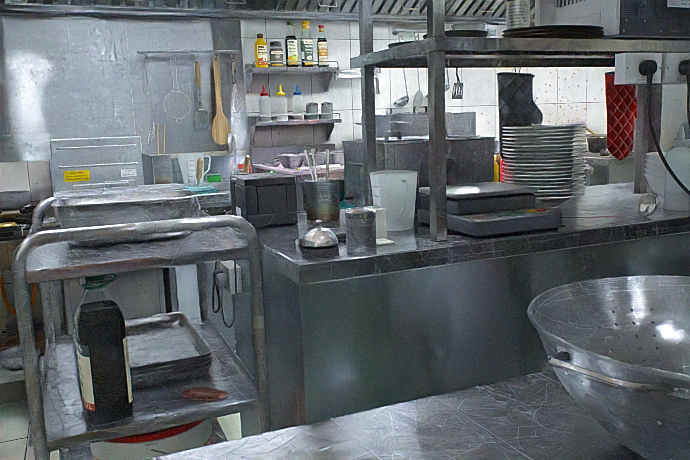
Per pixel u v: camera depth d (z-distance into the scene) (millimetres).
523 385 708
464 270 1519
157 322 1863
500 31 4146
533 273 1598
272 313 1590
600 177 3706
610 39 1622
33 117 3190
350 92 3812
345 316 1416
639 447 497
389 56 1641
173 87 3423
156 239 1532
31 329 1195
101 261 1306
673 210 1881
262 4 3451
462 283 1522
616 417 480
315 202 1914
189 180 3336
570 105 4441
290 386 1505
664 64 1664
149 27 3337
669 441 457
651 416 452
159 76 3389
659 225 1734
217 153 3563
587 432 599
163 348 1664
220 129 3464
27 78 3156
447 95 4063
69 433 1291
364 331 1439
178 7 3278
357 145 2026
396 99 3932
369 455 573
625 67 1611
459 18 3905
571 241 1625
